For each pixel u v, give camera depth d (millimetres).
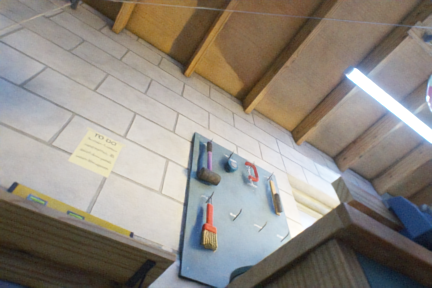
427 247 570
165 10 2056
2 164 834
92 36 1730
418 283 511
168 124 1521
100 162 1054
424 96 2303
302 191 2100
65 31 1586
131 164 1145
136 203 1020
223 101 2230
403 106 2432
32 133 973
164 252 675
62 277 665
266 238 1287
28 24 1424
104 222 684
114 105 1361
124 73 1635
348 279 397
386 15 2071
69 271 682
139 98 1537
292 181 2040
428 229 542
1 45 1198
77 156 1012
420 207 538
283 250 523
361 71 2213
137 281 723
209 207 1149
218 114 1997
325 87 2412
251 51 2231
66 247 643
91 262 679
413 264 491
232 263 1061
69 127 1092
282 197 1681
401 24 2077
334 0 1878
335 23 2105
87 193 932
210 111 1954
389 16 2075
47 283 653
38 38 1388
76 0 1807
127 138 1246
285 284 498
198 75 2319
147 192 1088
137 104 1483
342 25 2113
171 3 2029
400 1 2016
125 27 2127
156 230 987
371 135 2581
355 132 2685
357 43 2191
